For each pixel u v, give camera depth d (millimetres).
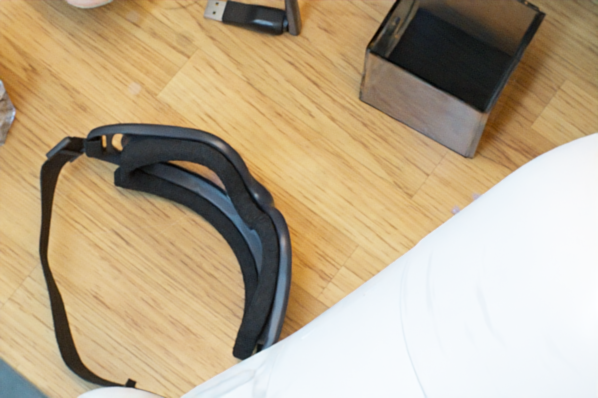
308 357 334
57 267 808
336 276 807
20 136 835
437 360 297
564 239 279
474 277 293
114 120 839
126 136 774
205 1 865
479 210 306
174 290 804
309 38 857
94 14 862
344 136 836
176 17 862
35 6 864
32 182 826
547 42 857
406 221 819
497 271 288
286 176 827
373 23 861
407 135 836
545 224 283
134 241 814
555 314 276
